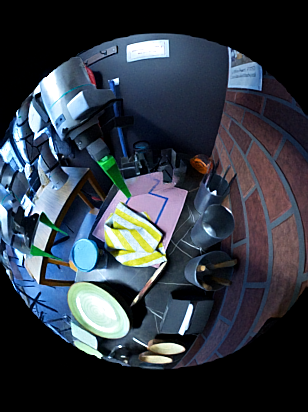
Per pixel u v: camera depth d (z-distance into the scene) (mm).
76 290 192
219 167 491
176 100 418
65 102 64
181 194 464
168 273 302
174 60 182
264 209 160
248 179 234
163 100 431
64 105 67
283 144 85
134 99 439
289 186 87
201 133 561
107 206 441
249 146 220
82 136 133
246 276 148
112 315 169
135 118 557
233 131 314
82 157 926
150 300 248
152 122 570
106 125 159
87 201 1166
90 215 1131
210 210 315
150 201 448
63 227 1275
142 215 404
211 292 250
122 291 262
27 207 605
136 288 272
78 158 946
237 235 249
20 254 289
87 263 231
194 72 234
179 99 409
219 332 83
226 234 274
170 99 419
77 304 162
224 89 269
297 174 63
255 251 153
